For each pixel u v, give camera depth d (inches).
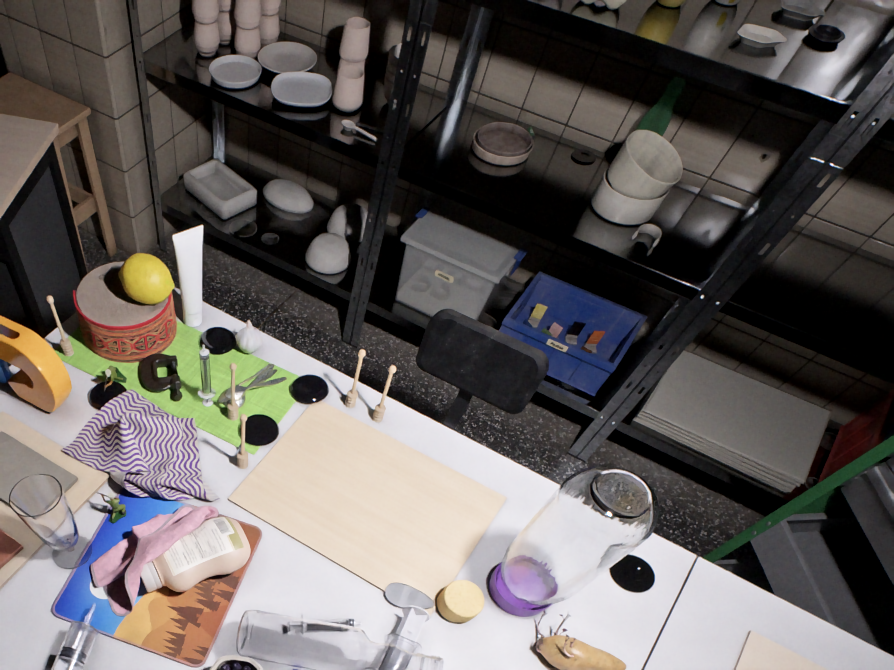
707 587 33.25
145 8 67.73
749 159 56.72
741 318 53.90
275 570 33.38
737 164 57.47
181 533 31.05
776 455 64.30
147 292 35.99
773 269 55.23
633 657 31.49
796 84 41.69
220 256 90.45
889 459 44.36
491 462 36.62
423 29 51.28
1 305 58.97
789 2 45.90
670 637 31.99
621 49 45.22
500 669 31.14
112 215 86.02
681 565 33.80
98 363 39.47
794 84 41.69
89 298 37.83
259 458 36.54
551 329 71.37
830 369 65.69
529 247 74.22
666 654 31.58
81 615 31.95
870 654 31.71
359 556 33.63
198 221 82.36
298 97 65.27
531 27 58.61
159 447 36.06
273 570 33.38
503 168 61.06
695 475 74.77
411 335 84.15
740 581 33.42
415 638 31.80
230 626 31.96
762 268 55.27
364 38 61.89
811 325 52.29
